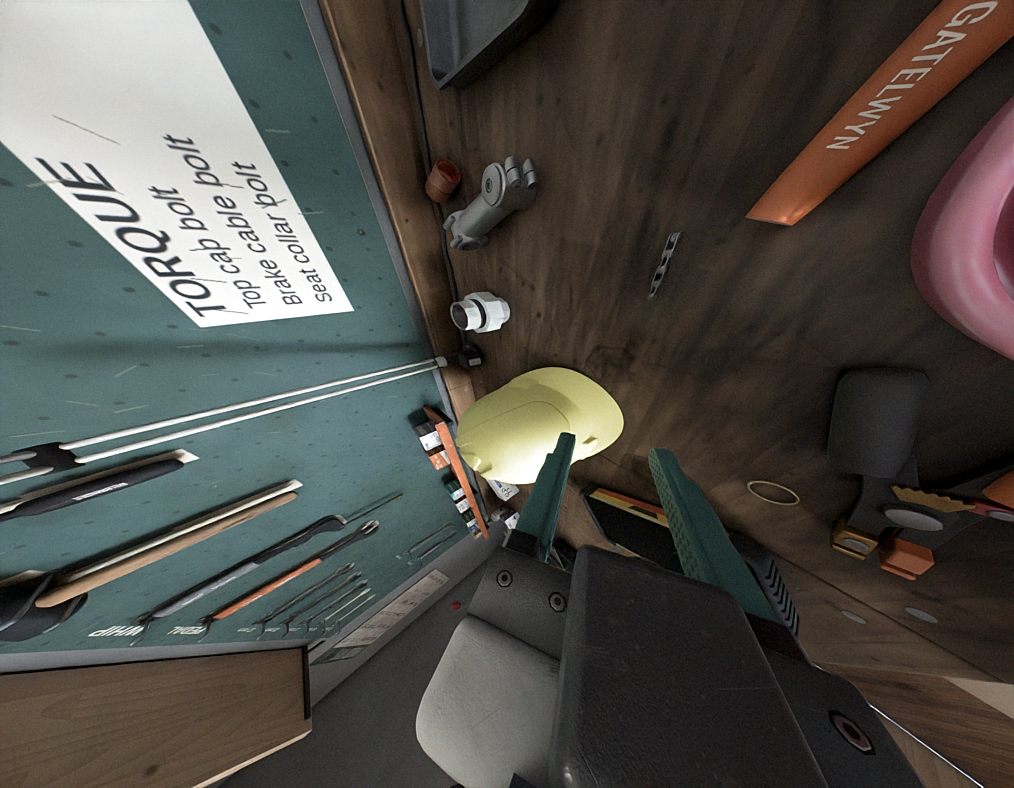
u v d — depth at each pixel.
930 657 0.175
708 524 0.089
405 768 1.010
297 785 0.985
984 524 0.127
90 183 0.196
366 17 0.231
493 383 0.505
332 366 0.383
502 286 0.324
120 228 0.214
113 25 0.172
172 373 0.280
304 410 0.393
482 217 0.243
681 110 0.133
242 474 0.386
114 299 0.231
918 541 0.144
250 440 0.367
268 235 0.269
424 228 0.356
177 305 0.256
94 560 0.327
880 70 0.084
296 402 0.288
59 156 0.184
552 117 0.181
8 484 0.250
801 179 0.105
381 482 0.596
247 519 0.393
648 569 0.050
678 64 0.126
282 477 0.430
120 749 0.394
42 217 0.191
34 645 0.336
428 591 1.308
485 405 0.314
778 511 0.203
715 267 0.155
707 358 0.185
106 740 0.387
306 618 0.706
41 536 0.284
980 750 0.874
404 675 1.245
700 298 0.170
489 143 0.231
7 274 0.195
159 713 0.452
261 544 0.477
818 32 0.097
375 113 0.267
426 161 0.304
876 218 0.107
